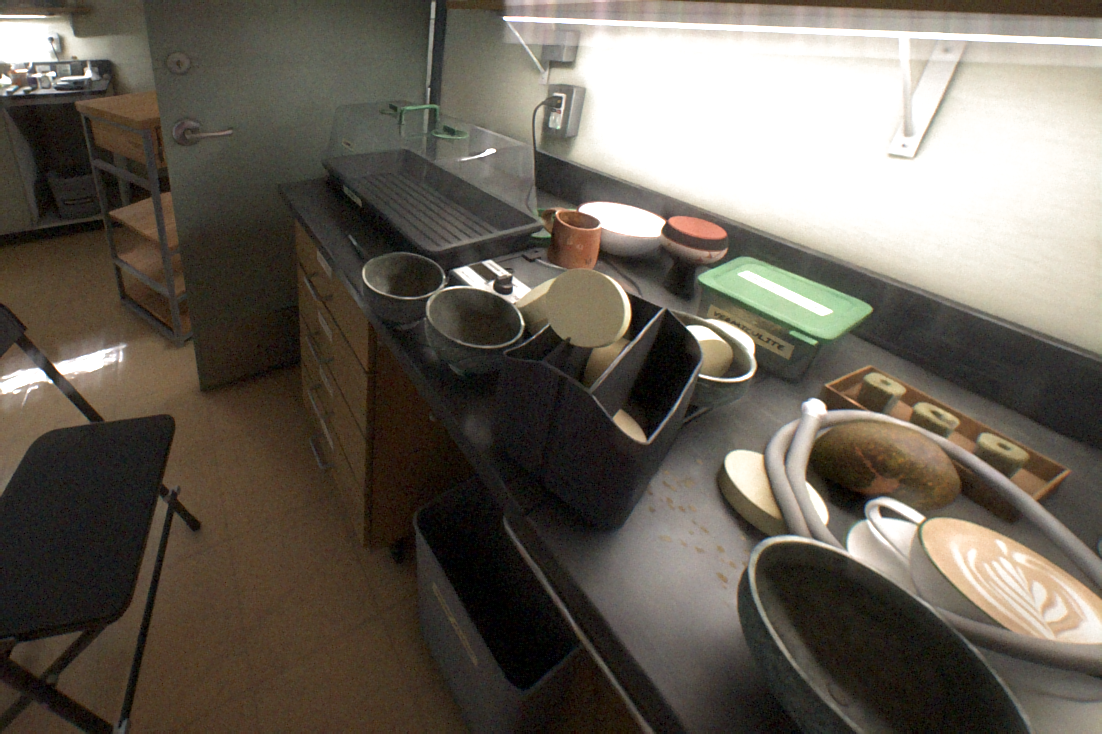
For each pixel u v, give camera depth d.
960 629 0.304
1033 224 0.528
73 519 0.847
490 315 0.635
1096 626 0.303
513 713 0.731
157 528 1.234
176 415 1.573
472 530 1.058
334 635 1.027
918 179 0.604
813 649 0.324
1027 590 0.322
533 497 0.445
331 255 0.873
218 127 1.370
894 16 0.452
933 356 0.598
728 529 0.419
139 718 0.906
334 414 1.148
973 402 0.556
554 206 1.093
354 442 1.024
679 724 0.306
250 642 1.015
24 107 2.759
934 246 0.599
